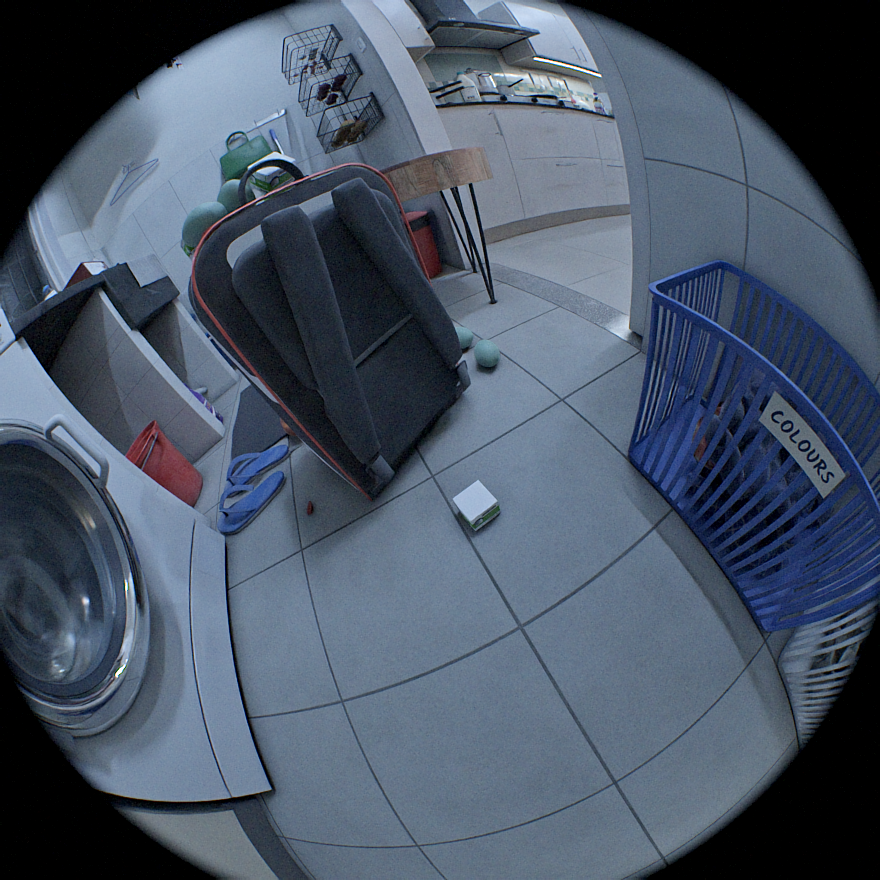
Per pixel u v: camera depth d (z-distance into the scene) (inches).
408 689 12.91
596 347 23.70
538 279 35.12
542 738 9.23
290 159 8.71
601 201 47.96
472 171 20.45
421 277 14.42
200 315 10.64
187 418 32.10
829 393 4.35
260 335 11.19
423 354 18.16
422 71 25.28
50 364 12.77
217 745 8.37
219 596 18.59
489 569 15.95
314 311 10.93
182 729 7.14
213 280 8.39
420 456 22.60
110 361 20.59
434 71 25.68
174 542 16.75
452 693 12.21
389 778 9.36
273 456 27.98
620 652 10.65
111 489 12.18
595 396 20.57
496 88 25.76
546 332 27.08
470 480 19.91
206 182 30.81
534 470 18.76
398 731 11.36
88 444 8.94
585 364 22.86
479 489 17.38
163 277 28.50
